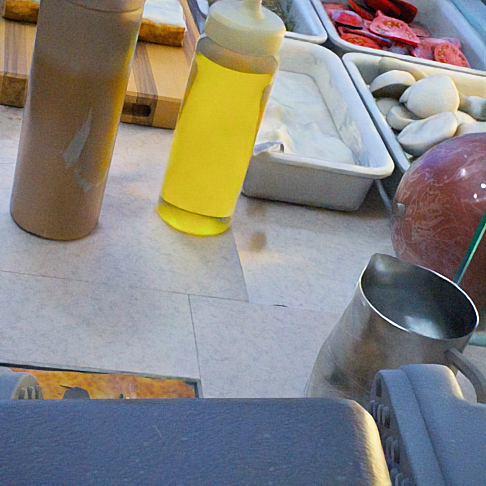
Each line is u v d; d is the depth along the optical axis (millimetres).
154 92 933
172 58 1013
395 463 125
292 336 726
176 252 779
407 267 645
